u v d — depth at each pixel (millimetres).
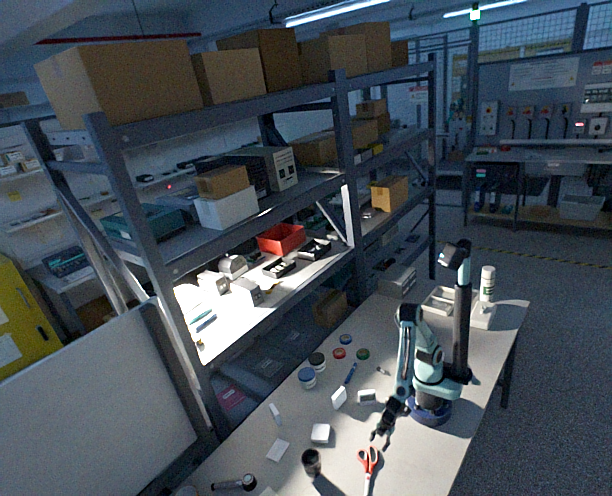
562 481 1871
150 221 1419
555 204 4338
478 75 4173
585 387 2336
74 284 2691
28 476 982
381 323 1957
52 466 1025
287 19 3242
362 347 1815
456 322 1218
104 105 1106
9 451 937
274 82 1681
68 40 4823
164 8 5498
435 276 3434
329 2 2882
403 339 1077
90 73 1063
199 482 1317
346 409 1504
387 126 2870
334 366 1728
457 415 1406
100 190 3393
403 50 2521
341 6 2902
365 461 1286
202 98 1446
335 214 2253
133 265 3767
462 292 1150
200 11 6026
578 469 1911
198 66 1379
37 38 2812
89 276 2761
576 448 2007
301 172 2139
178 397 1318
